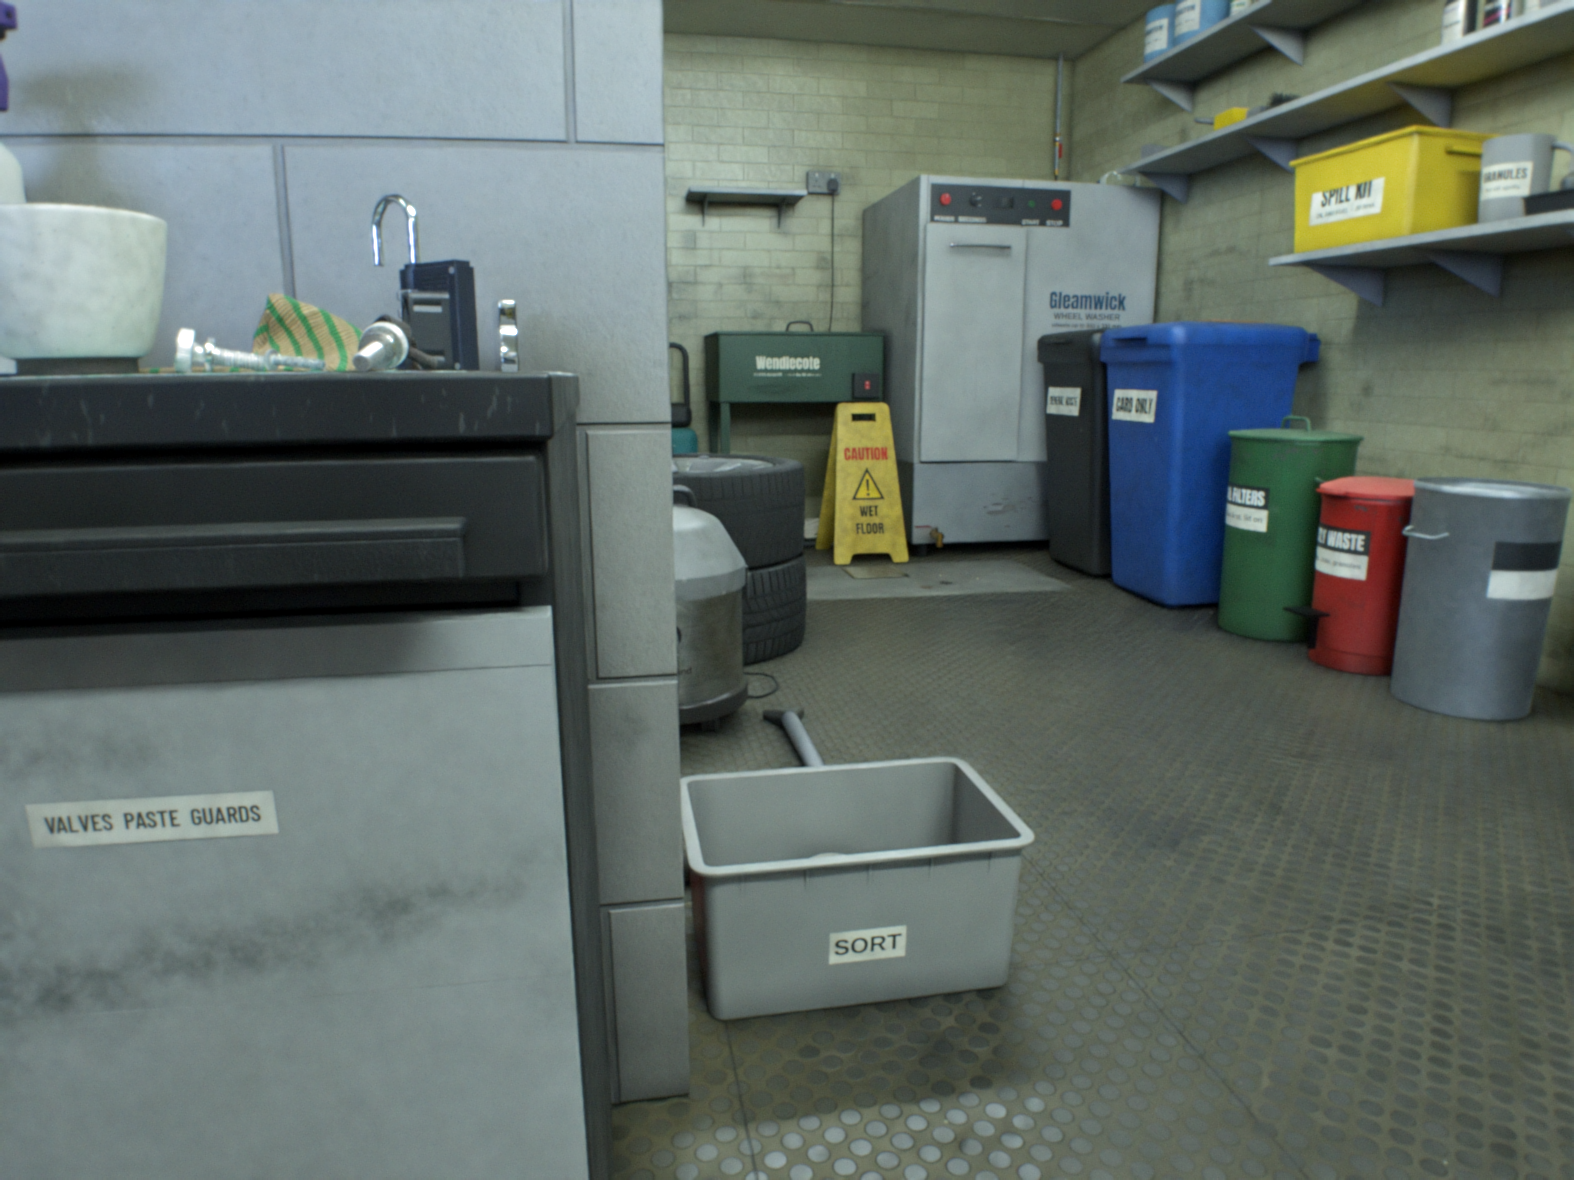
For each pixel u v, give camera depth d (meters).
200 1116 0.406
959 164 4.483
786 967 1.106
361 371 0.392
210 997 0.396
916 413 3.822
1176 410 2.904
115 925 0.382
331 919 0.398
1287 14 2.853
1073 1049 1.062
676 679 0.893
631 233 0.801
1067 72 4.481
